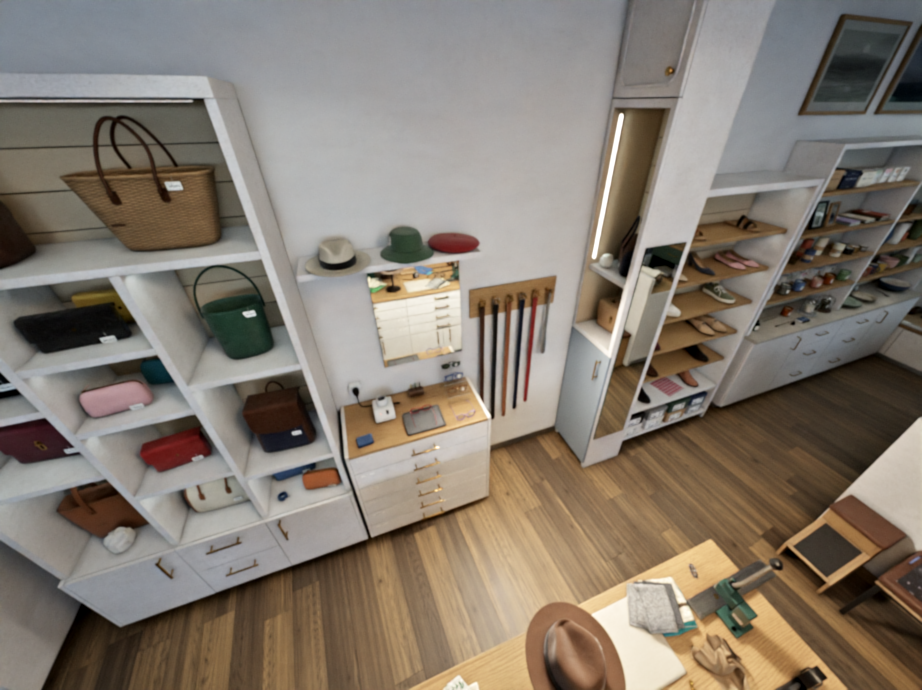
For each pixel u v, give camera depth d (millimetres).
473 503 2711
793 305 3553
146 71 1229
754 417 3452
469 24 1482
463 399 2337
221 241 1378
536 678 1023
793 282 3272
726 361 3088
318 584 2255
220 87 1123
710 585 1435
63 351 1317
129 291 1214
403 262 1636
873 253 3133
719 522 2587
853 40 2186
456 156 1737
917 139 2539
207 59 1266
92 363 1285
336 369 2131
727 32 1440
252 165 1346
